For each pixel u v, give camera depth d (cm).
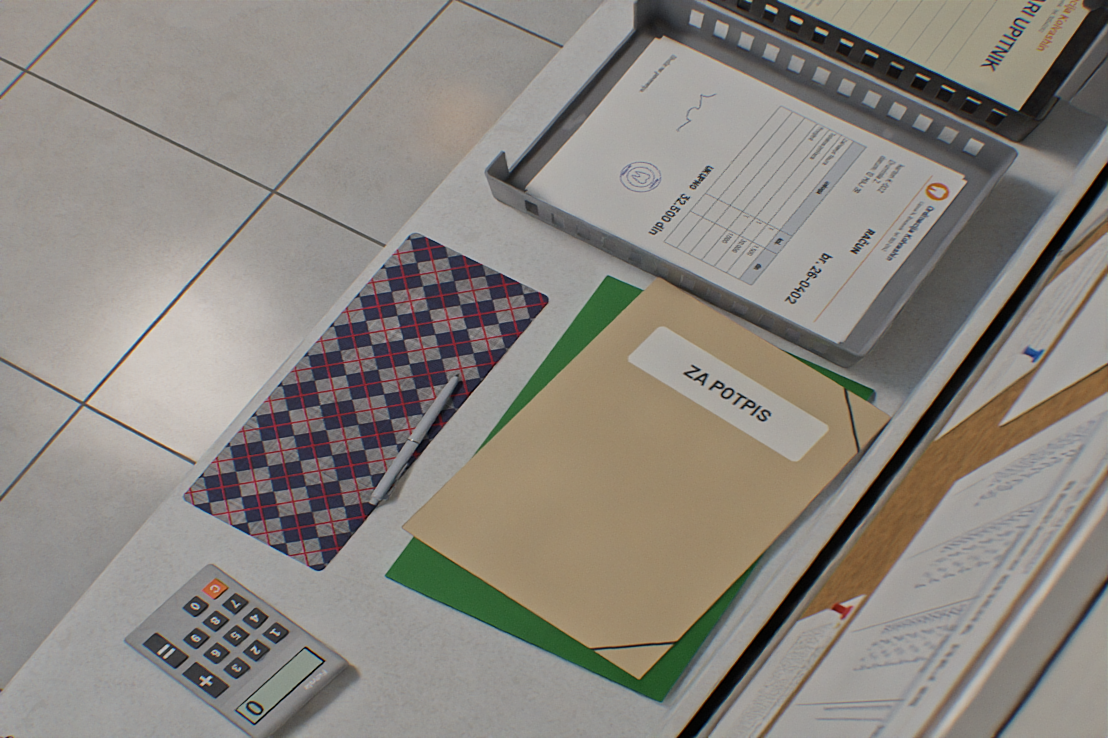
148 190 231.2
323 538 127.7
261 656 123.8
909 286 132.8
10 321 225.7
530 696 124.3
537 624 125.1
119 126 234.1
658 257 127.5
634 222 134.7
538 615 124.9
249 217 229.9
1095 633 40.9
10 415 221.8
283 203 230.5
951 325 132.6
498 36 237.9
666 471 128.0
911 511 87.0
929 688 48.2
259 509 128.4
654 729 121.3
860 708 56.6
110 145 233.2
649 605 125.0
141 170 232.1
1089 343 68.7
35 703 124.1
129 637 124.5
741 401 129.6
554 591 125.4
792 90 138.2
